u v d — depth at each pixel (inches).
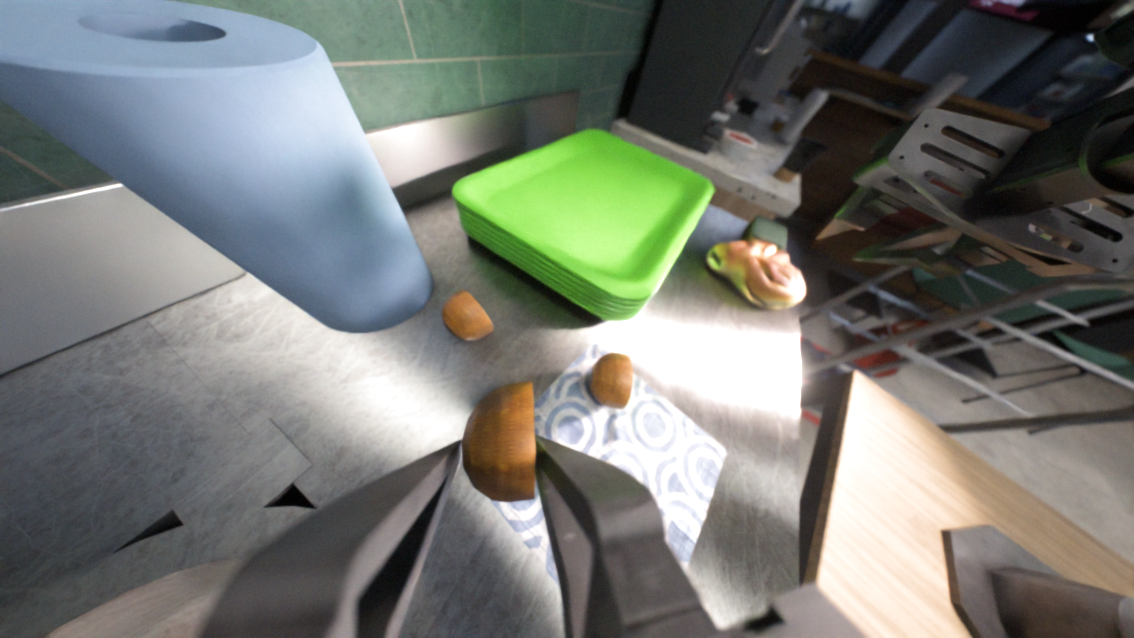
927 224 80.77
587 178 16.32
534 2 14.04
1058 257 5.79
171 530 5.90
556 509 3.62
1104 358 52.48
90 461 6.36
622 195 15.84
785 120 41.24
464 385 9.11
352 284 7.53
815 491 13.33
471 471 3.83
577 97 21.47
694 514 8.02
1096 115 4.96
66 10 4.02
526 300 11.90
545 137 20.85
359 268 7.33
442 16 10.96
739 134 30.46
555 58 17.50
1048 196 5.36
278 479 6.74
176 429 7.00
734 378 11.46
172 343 8.20
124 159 4.03
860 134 78.03
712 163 27.84
